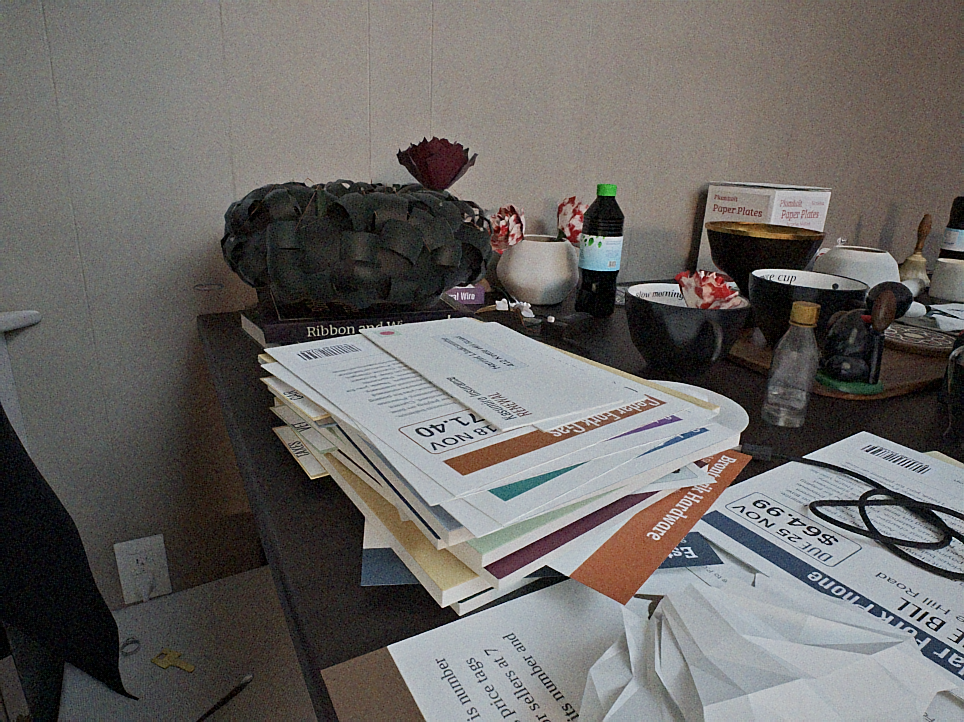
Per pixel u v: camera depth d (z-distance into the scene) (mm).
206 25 781
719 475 435
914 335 837
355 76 890
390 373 468
